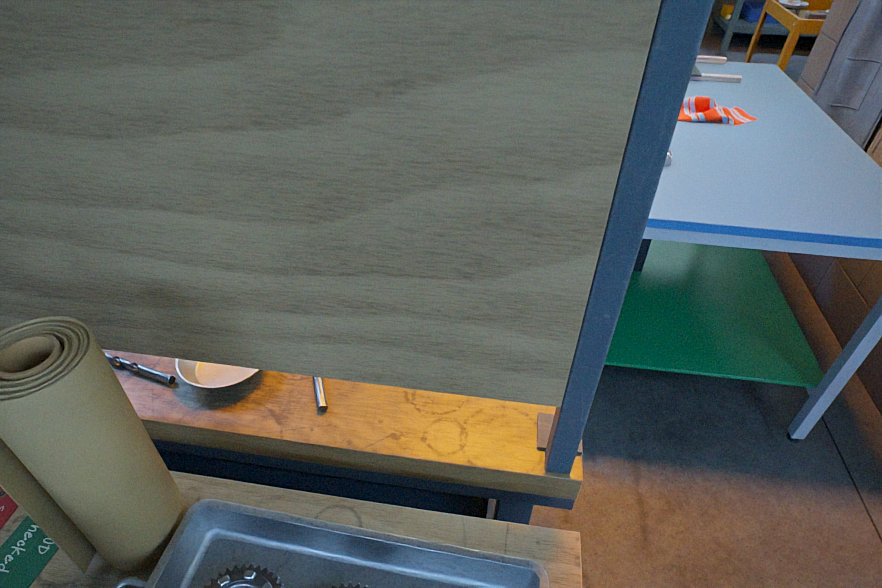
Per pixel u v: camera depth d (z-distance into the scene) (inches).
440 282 19.26
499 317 19.90
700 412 72.62
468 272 18.79
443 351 21.46
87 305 22.90
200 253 20.05
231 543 22.91
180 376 28.32
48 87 16.59
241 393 28.93
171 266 20.70
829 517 61.61
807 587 55.83
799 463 66.87
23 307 23.62
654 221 51.65
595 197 16.28
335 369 23.14
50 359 16.06
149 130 17.04
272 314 21.56
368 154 16.48
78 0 14.76
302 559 22.46
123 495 19.18
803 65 184.84
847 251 51.14
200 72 15.57
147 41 15.21
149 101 16.39
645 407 73.16
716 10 203.10
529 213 16.97
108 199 19.06
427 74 14.69
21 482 18.39
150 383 29.35
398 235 18.23
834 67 90.61
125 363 29.80
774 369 66.33
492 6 13.38
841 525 60.92
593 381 21.25
